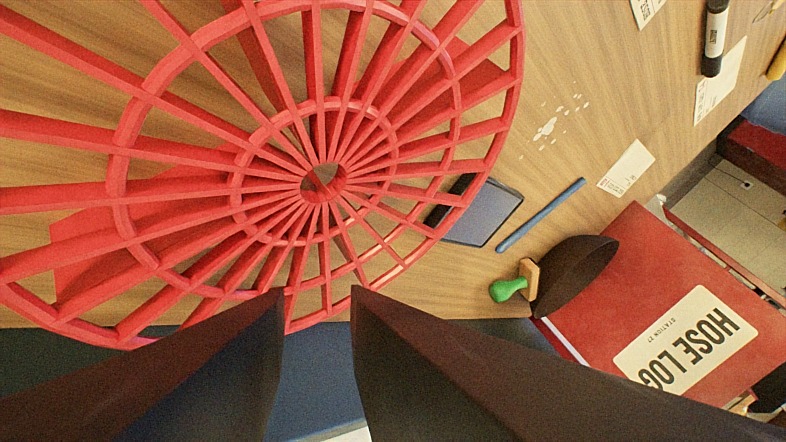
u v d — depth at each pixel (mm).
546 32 297
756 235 4304
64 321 165
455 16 178
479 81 224
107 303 241
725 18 404
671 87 485
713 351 616
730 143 4088
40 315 158
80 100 167
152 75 126
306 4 136
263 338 69
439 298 520
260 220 195
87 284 172
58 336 232
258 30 133
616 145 509
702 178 4666
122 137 132
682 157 708
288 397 304
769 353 579
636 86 433
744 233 4364
